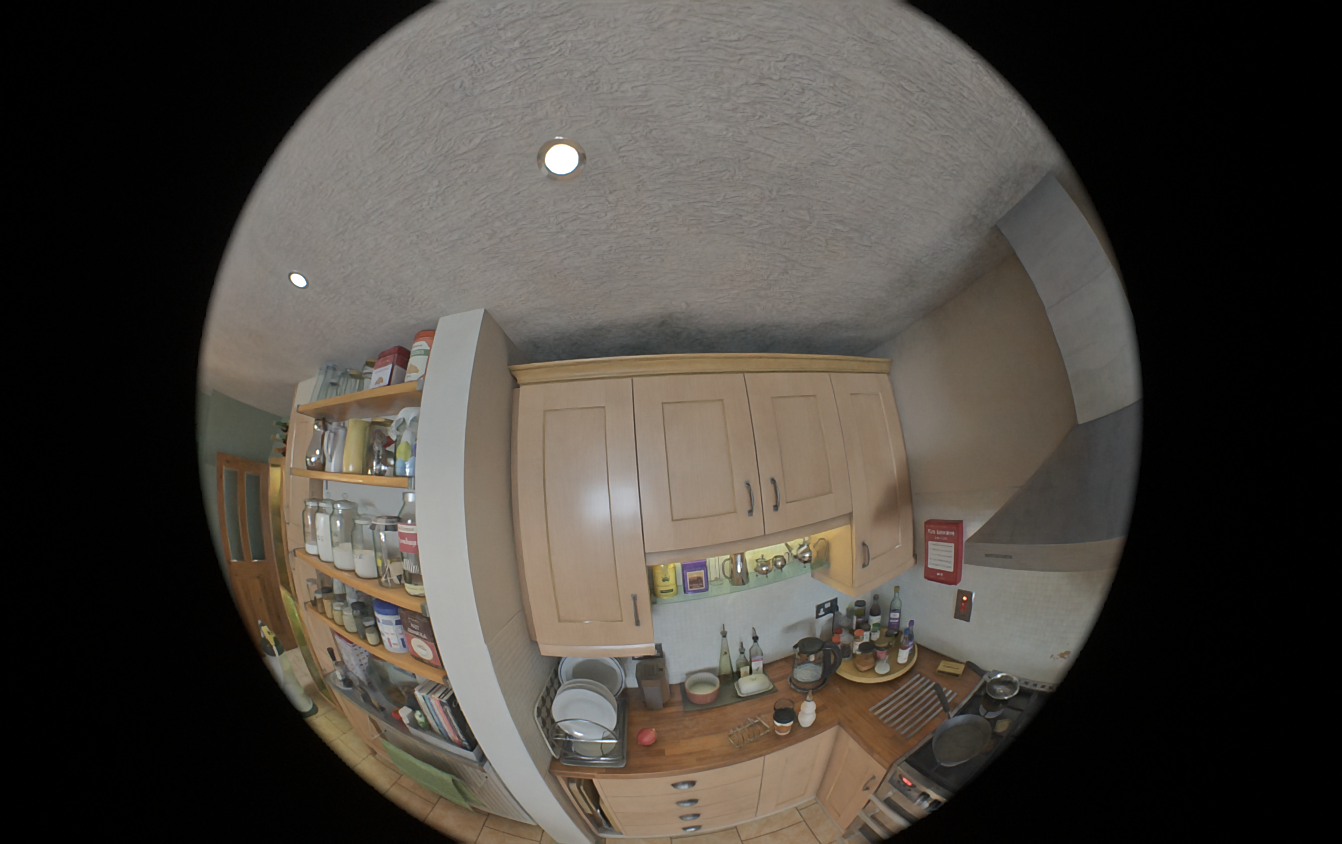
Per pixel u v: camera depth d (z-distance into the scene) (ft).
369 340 1.894
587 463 2.634
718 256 1.897
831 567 3.061
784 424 2.964
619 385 2.845
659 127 0.886
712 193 1.325
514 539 2.385
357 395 1.681
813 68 0.467
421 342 2.027
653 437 2.748
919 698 1.185
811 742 1.451
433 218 1.045
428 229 1.102
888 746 0.786
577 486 2.566
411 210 0.908
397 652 1.187
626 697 2.599
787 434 2.938
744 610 3.331
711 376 2.983
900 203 1.142
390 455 1.936
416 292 1.588
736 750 1.486
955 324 2.114
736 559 3.169
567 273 1.906
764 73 0.558
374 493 2.077
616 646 2.164
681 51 0.481
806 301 2.505
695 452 2.778
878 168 0.939
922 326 2.660
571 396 2.761
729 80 0.621
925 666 1.627
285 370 1.430
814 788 1.088
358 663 1.031
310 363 1.673
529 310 2.275
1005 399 1.529
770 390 3.024
